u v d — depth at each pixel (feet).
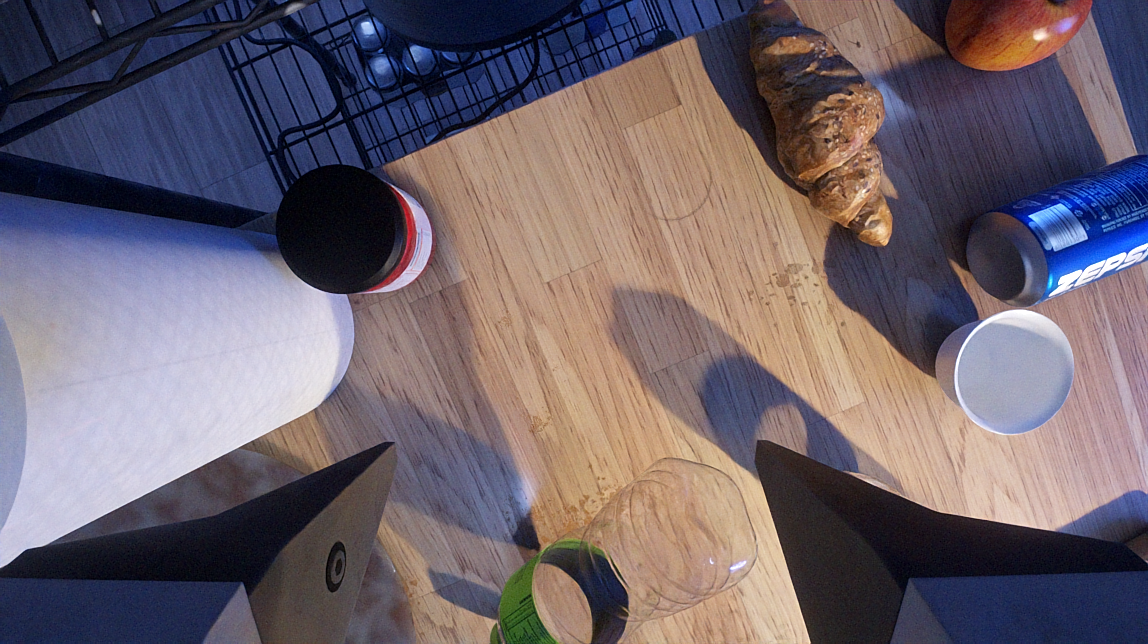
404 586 1.268
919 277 1.234
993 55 1.061
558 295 1.223
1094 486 1.283
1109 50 4.124
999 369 1.234
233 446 0.903
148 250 0.687
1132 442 1.276
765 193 1.213
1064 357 1.109
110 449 0.574
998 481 1.277
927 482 1.274
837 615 0.303
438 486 1.253
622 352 1.236
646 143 1.199
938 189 1.219
